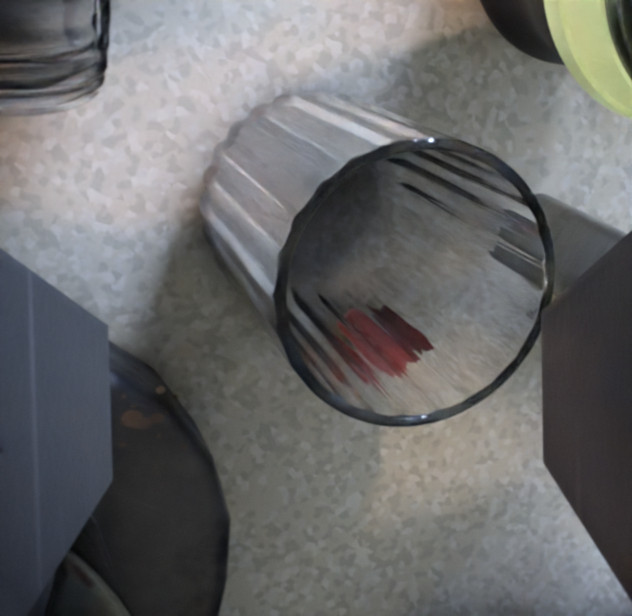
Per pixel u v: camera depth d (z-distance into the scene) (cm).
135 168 33.1
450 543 40.1
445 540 40.0
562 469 7.4
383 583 39.5
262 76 33.8
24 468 6.1
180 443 31.2
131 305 34.0
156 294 34.2
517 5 31.7
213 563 32.3
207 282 34.7
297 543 37.9
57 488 6.6
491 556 40.8
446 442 39.0
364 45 34.7
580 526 41.9
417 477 39.0
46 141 32.1
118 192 33.1
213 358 35.4
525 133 37.3
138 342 34.4
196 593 32.4
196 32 32.8
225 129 33.8
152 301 34.2
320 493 37.8
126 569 31.4
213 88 33.4
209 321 35.0
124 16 32.0
